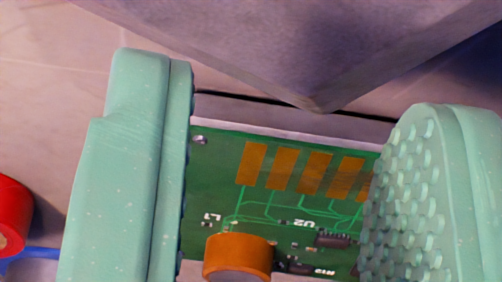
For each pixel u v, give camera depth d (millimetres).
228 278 362
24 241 382
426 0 182
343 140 294
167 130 126
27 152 354
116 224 114
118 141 122
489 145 135
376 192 160
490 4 189
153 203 117
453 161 133
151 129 124
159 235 116
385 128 297
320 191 321
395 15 187
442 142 135
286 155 300
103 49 288
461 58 273
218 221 352
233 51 204
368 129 296
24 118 331
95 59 293
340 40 197
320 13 189
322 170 307
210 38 201
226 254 355
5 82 311
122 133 123
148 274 112
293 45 200
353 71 207
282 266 383
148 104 127
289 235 356
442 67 278
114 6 195
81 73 301
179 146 124
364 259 161
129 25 212
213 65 225
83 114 324
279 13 191
